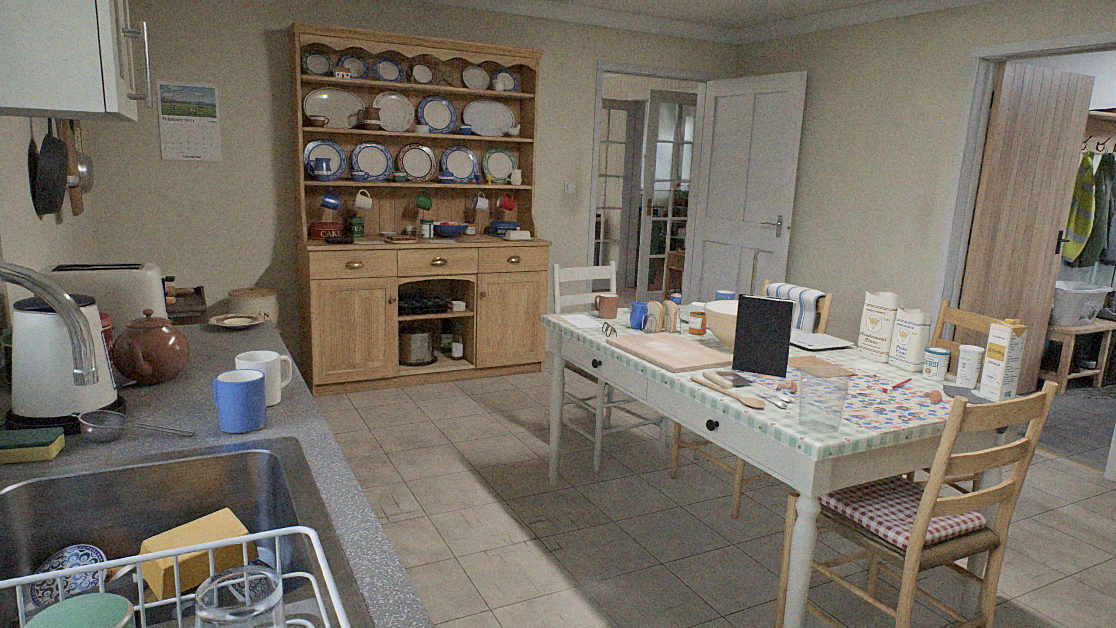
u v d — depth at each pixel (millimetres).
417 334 4443
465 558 2556
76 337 848
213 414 1347
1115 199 4984
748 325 2266
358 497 1049
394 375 4303
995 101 3983
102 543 1111
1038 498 3218
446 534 2711
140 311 1731
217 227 4147
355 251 4045
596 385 4566
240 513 1199
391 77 4341
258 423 1278
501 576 2456
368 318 4160
